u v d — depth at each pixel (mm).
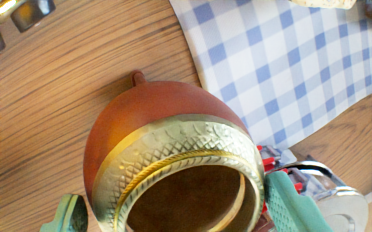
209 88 247
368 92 309
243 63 246
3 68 191
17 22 139
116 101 159
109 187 126
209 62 237
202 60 235
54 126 223
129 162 124
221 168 204
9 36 183
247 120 270
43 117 217
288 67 261
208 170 213
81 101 222
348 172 360
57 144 229
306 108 286
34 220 251
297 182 230
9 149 217
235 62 244
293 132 294
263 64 252
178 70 234
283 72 262
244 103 262
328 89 286
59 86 211
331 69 277
